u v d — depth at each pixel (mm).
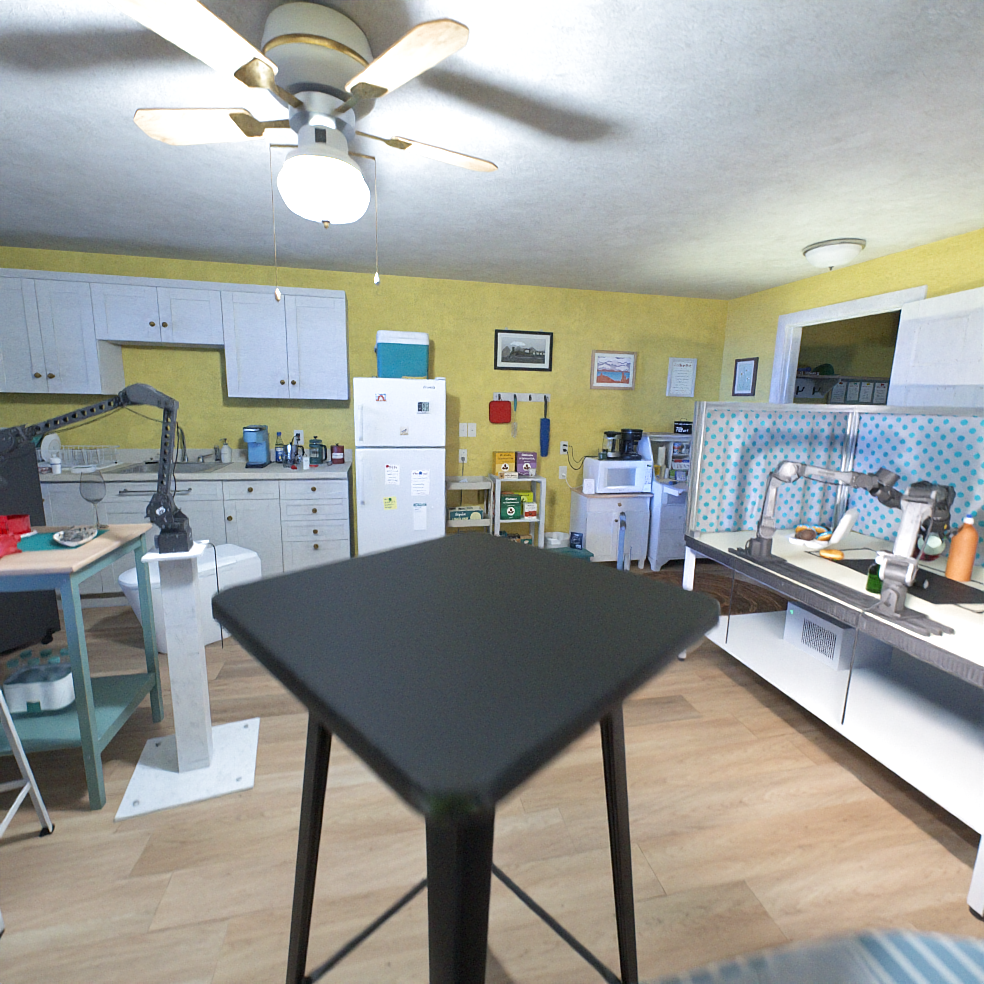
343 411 3896
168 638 1755
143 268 3446
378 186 2212
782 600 3648
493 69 1415
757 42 1287
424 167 2022
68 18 1257
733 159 1900
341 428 3915
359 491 3358
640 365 4362
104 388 3279
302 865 861
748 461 2706
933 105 1537
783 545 2495
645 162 1939
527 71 1420
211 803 1730
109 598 3295
